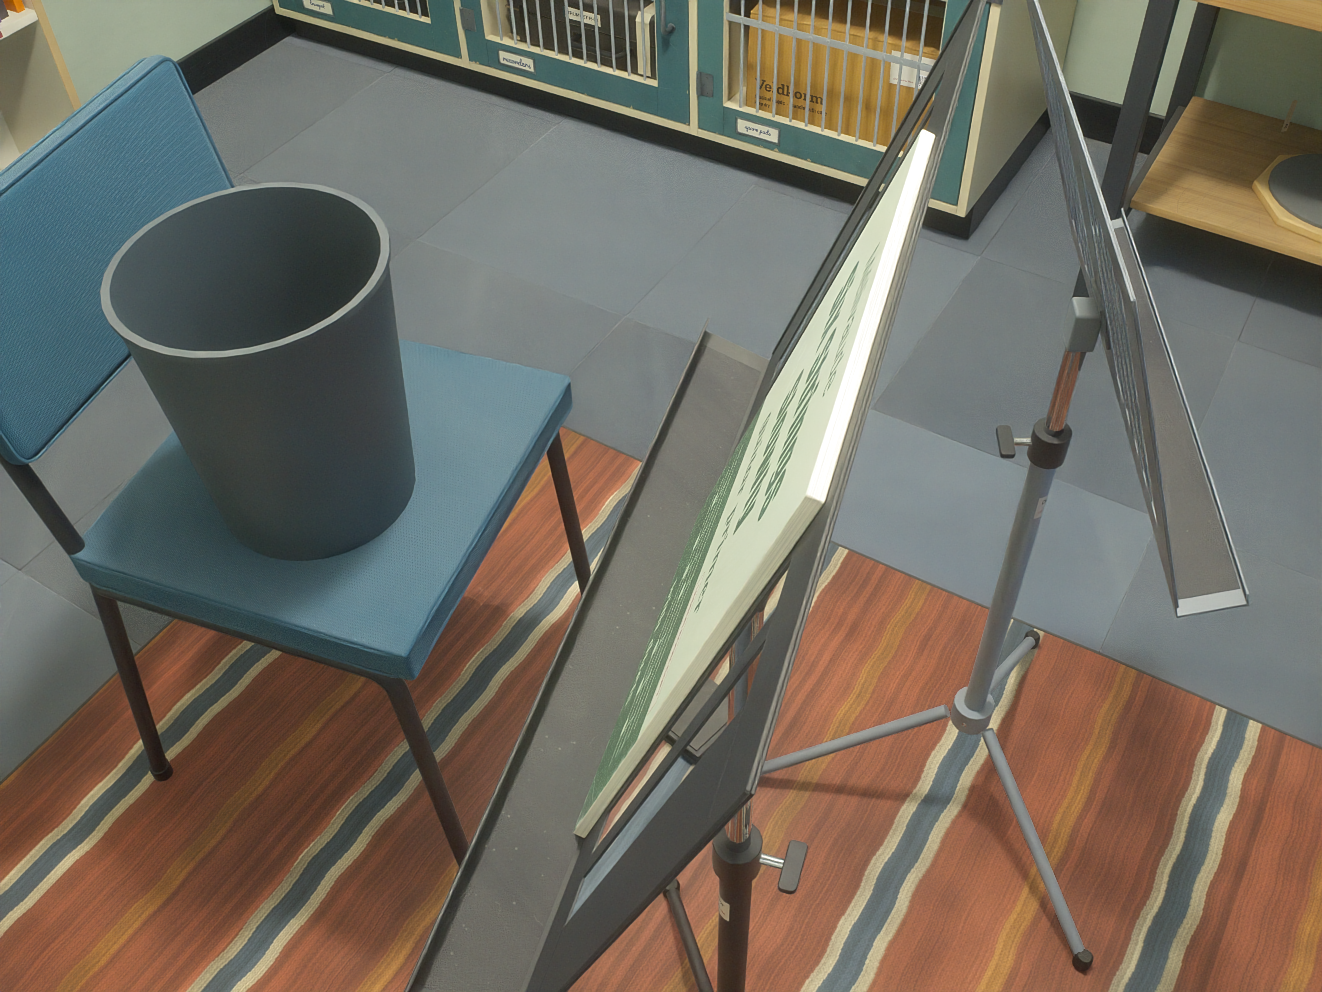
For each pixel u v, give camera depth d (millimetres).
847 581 1865
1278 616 1802
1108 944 1475
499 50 2706
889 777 1639
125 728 1723
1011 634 1790
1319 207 2147
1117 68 2559
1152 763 1640
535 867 617
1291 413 2090
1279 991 1427
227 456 1150
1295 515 1934
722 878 888
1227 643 1773
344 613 1229
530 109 2825
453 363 1478
